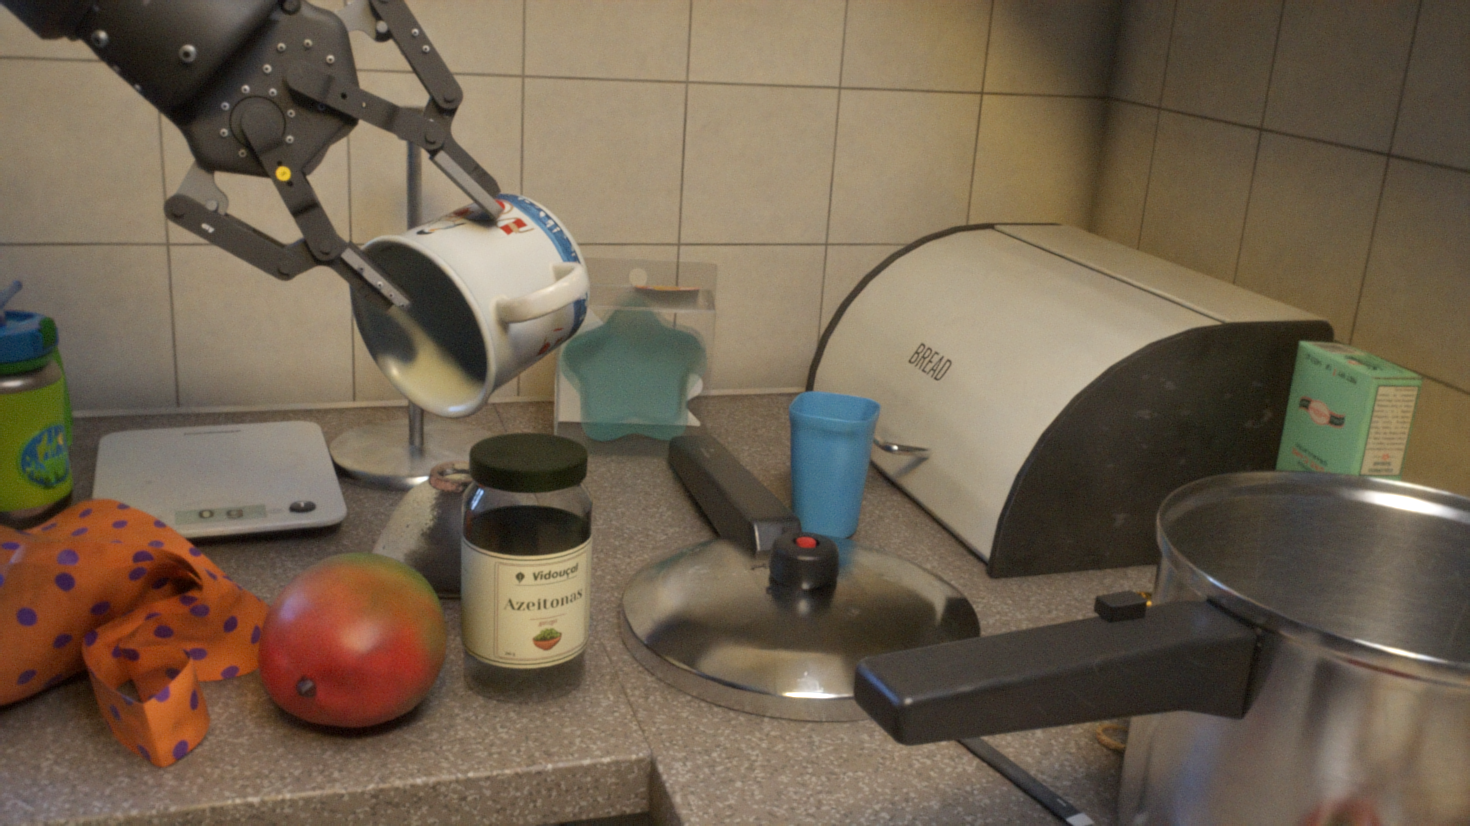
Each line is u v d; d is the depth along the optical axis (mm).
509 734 757
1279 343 1004
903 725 518
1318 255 1118
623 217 1286
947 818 708
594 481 1125
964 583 981
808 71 1295
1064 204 1420
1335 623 771
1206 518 734
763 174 1313
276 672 718
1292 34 1138
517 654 777
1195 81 1261
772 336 1369
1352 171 1079
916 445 1115
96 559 734
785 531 905
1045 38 1355
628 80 1247
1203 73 1250
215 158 575
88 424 1178
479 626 779
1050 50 1361
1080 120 1395
